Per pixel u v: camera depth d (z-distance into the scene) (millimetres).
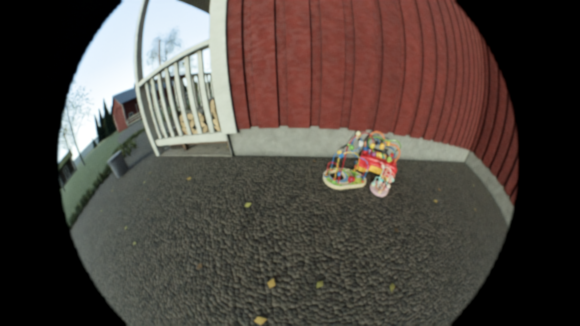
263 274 341
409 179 682
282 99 753
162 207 529
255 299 258
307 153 949
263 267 363
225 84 670
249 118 831
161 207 528
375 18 357
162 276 222
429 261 226
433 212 421
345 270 333
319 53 575
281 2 382
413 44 365
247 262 375
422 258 258
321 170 821
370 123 779
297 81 669
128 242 252
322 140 881
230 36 504
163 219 465
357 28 428
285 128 854
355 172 751
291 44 543
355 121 768
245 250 416
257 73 651
